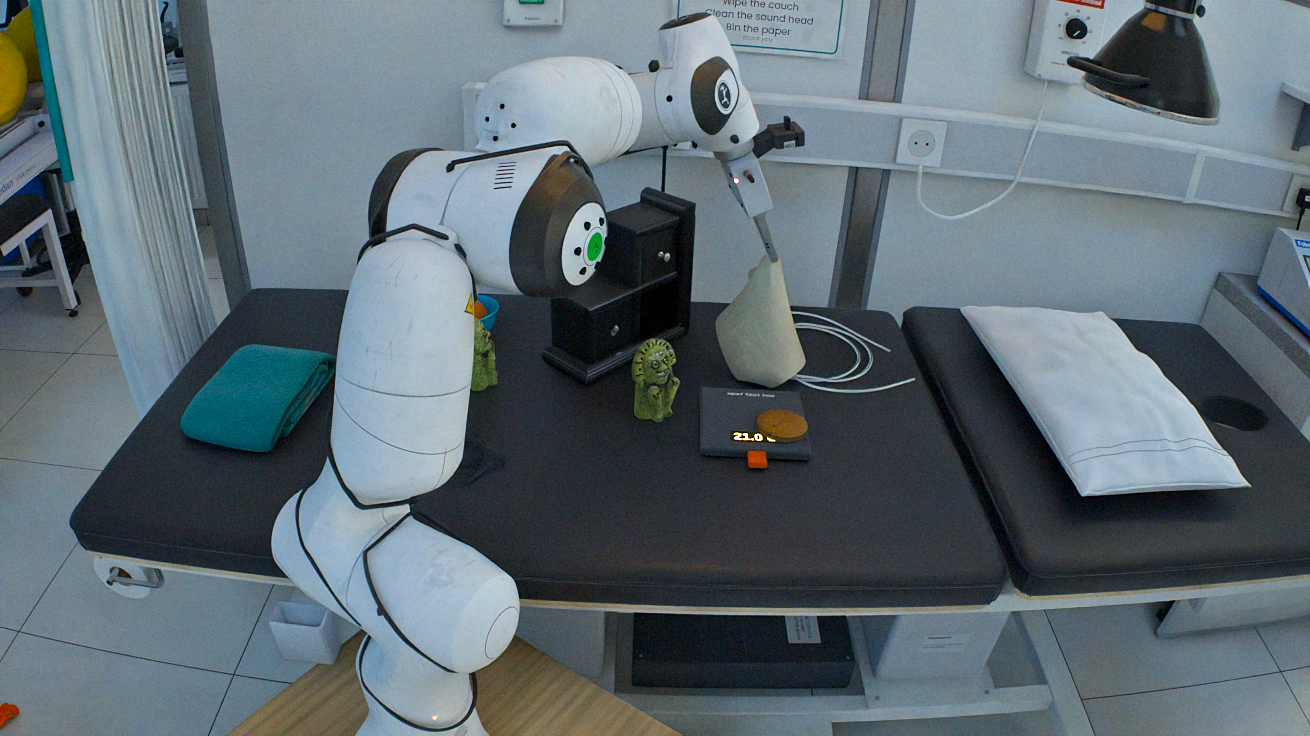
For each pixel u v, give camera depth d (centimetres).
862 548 96.9
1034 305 161.1
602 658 141.4
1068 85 136.5
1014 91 137.9
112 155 119.5
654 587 94.0
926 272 158.0
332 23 134.2
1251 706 147.0
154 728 139.6
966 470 112.2
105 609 163.7
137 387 142.3
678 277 133.5
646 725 94.7
